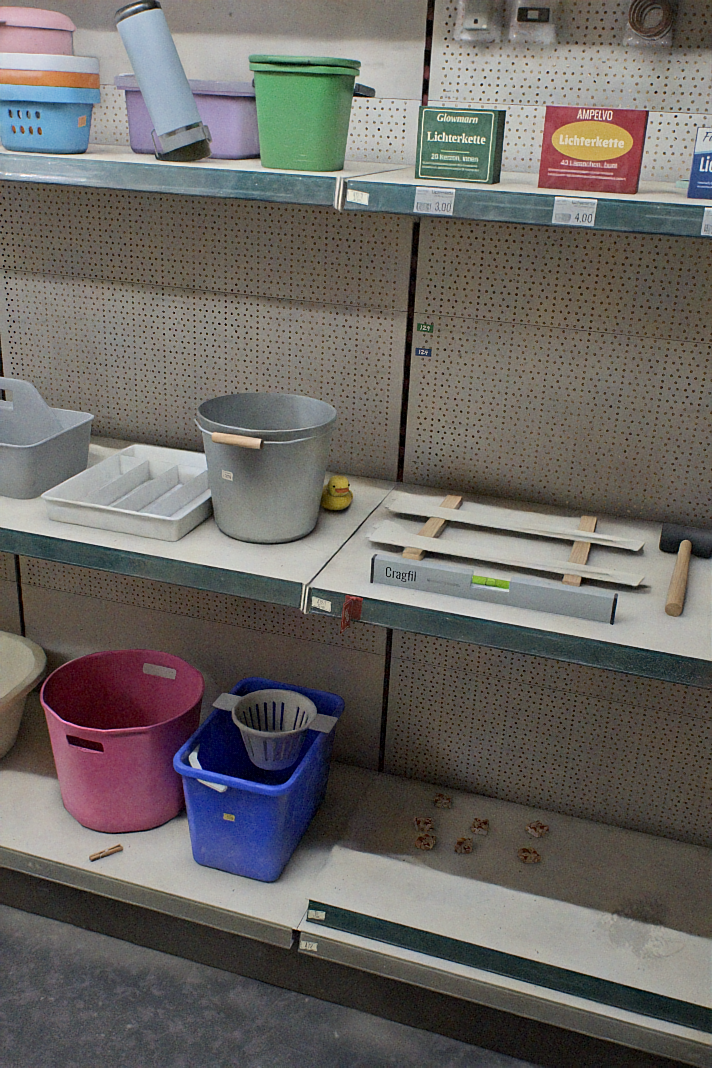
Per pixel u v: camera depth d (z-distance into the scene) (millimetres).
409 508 2074
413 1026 2094
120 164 1723
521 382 2211
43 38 1952
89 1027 2056
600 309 2021
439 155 1672
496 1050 2043
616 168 1594
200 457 2235
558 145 1608
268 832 2114
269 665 2563
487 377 2138
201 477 2134
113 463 2199
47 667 2792
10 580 2726
